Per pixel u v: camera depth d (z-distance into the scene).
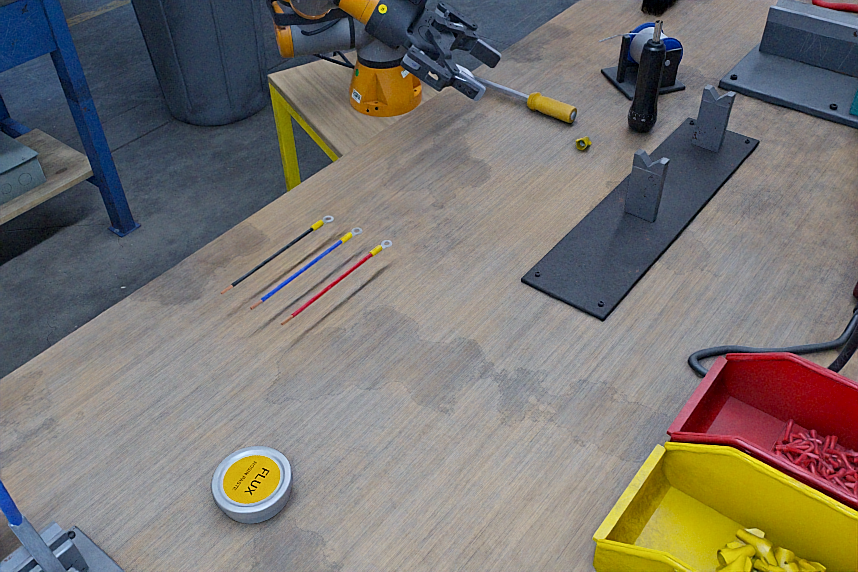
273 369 0.768
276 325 0.812
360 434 0.710
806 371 0.662
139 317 0.824
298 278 0.864
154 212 2.458
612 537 0.605
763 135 1.059
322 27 1.264
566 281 0.845
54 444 0.707
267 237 0.917
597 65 1.210
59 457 0.697
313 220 0.939
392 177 1.001
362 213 0.948
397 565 0.617
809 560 0.607
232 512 0.631
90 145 2.184
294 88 1.467
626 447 0.695
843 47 1.132
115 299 2.171
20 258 2.306
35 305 2.159
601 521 0.642
